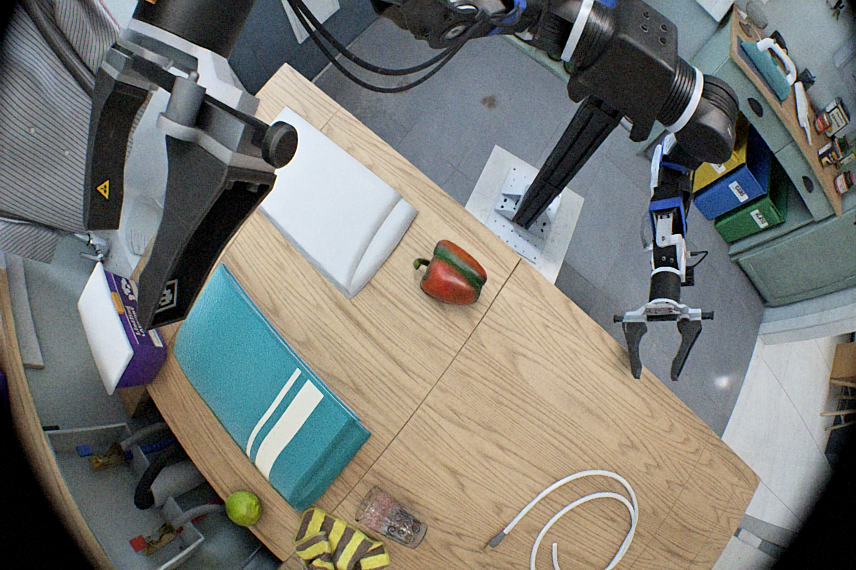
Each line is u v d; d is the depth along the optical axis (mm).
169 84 103
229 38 114
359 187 531
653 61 326
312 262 503
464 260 442
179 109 80
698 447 405
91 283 366
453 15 255
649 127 412
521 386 456
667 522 366
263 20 1232
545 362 465
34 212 278
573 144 603
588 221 1558
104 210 123
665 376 1338
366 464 422
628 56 345
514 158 1123
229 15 106
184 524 303
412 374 461
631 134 447
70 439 209
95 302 358
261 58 1362
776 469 1046
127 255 633
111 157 125
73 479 178
